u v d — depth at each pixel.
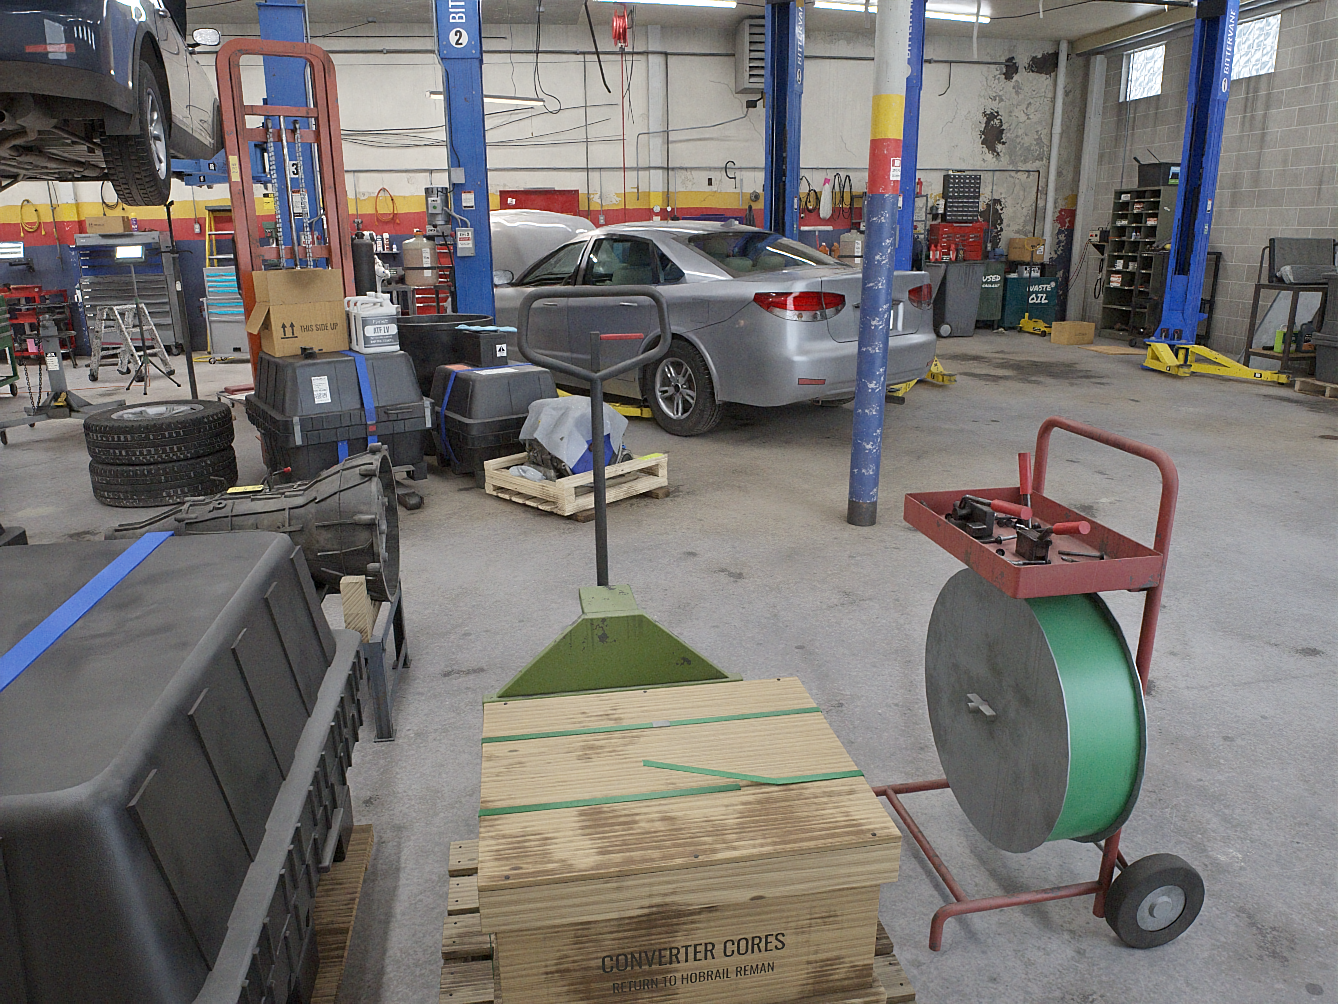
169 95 5.147
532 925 1.227
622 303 6.383
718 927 1.301
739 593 3.553
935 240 12.599
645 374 6.525
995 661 1.805
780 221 8.438
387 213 11.589
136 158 4.563
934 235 12.619
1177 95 10.828
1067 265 13.262
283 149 4.953
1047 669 1.621
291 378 4.385
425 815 2.205
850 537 4.183
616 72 11.547
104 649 1.200
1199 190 8.487
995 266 12.466
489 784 1.419
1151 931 1.782
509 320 7.613
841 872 1.286
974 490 1.960
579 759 1.485
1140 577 1.549
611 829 1.308
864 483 4.276
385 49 10.980
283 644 1.478
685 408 6.283
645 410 6.689
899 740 2.508
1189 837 2.068
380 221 11.602
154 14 4.952
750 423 6.693
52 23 3.731
